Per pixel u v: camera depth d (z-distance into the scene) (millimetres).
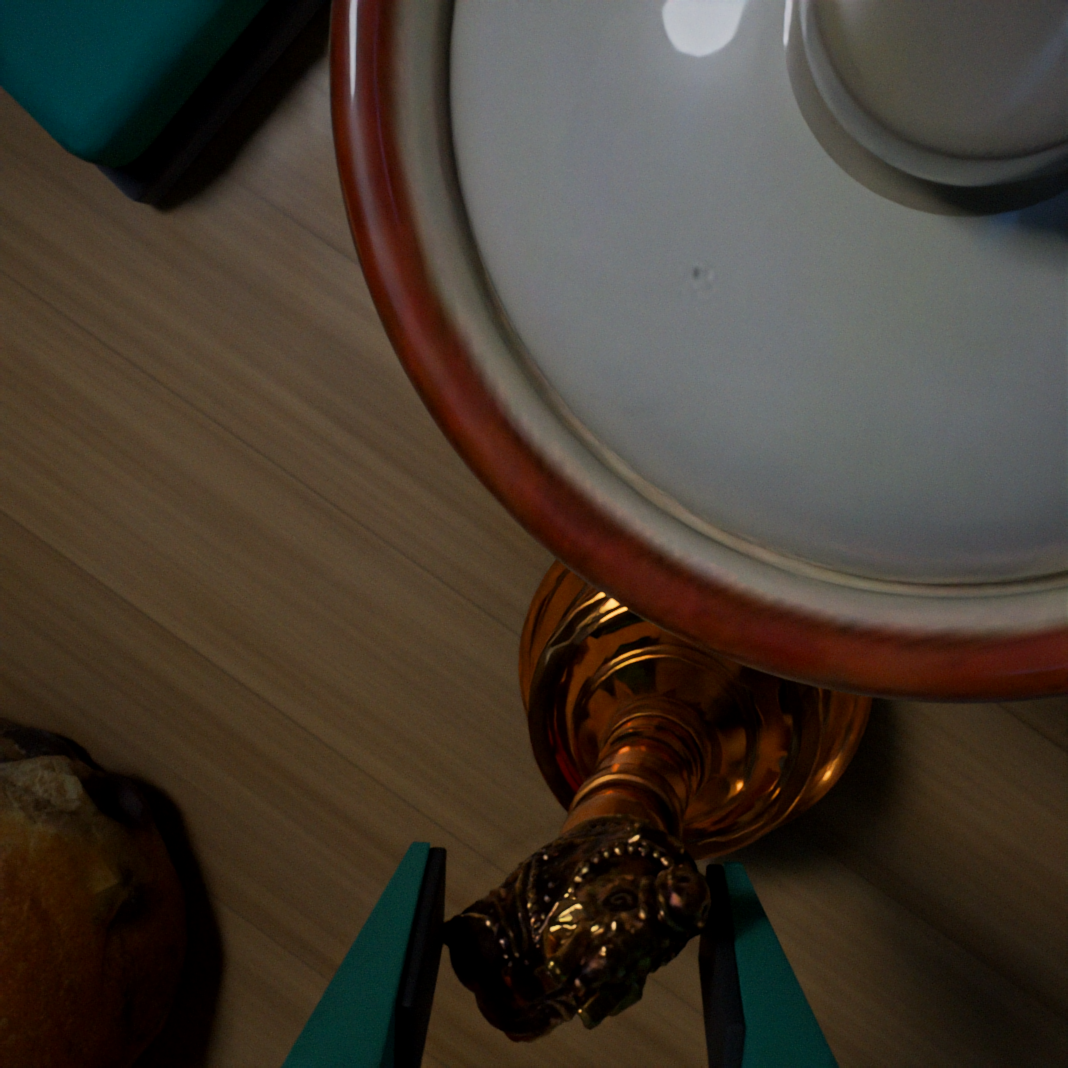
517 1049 331
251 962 340
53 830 304
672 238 144
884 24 115
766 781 266
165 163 307
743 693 256
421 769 326
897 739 306
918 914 311
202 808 337
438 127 164
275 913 337
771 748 262
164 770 338
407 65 159
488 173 155
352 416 318
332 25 158
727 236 141
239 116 314
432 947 169
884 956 313
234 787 335
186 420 325
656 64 141
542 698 276
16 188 325
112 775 329
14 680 341
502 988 168
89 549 334
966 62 114
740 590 159
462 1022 333
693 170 141
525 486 160
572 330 154
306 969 338
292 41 310
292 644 328
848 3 116
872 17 115
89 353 327
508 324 167
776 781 270
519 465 160
